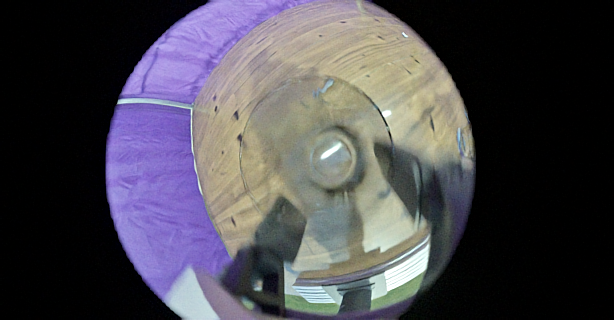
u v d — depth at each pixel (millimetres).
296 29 151
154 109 241
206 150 340
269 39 195
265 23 205
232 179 263
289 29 161
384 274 78
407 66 59
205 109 362
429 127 70
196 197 366
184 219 277
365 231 133
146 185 167
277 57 186
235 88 255
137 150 143
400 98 93
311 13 109
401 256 84
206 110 355
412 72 58
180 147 386
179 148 380
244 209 250
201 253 249
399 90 90
